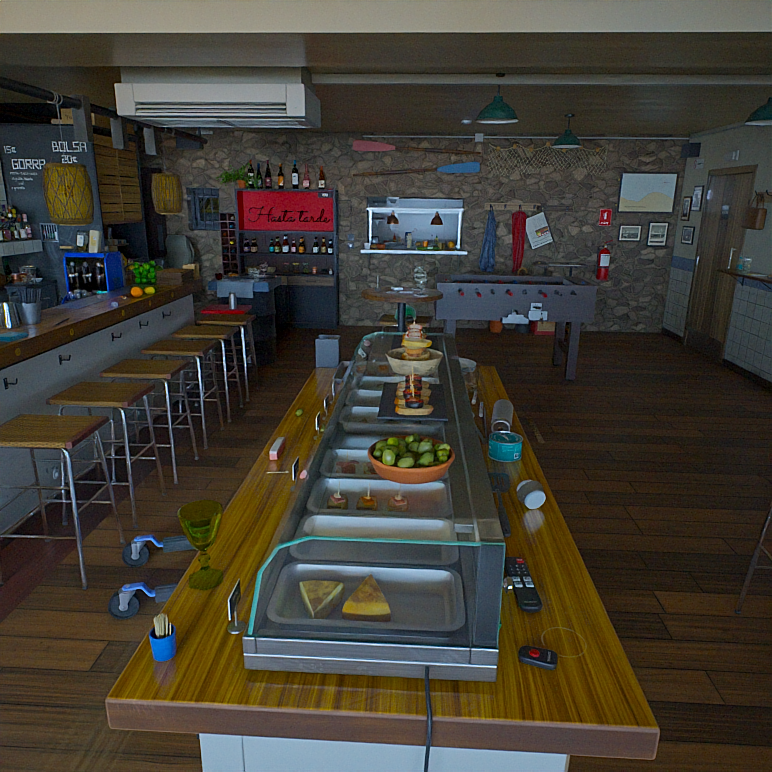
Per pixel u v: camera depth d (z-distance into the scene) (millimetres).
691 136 7647
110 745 1947
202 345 4285
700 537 3215
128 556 2876
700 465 4110
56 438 2597
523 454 1842
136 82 4016
